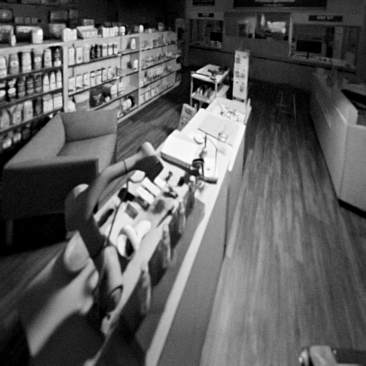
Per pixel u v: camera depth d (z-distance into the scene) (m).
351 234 1.396
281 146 2.342
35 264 1.165
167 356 0.507
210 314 0.995
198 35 6.684
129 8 7.717
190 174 0.994
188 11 5.827
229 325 0.962
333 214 1.537
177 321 0.554
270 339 0.924
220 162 1.088
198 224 0.758
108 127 1.853
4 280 1.091
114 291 0.497
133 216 0.776
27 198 1.197
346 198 1.561
